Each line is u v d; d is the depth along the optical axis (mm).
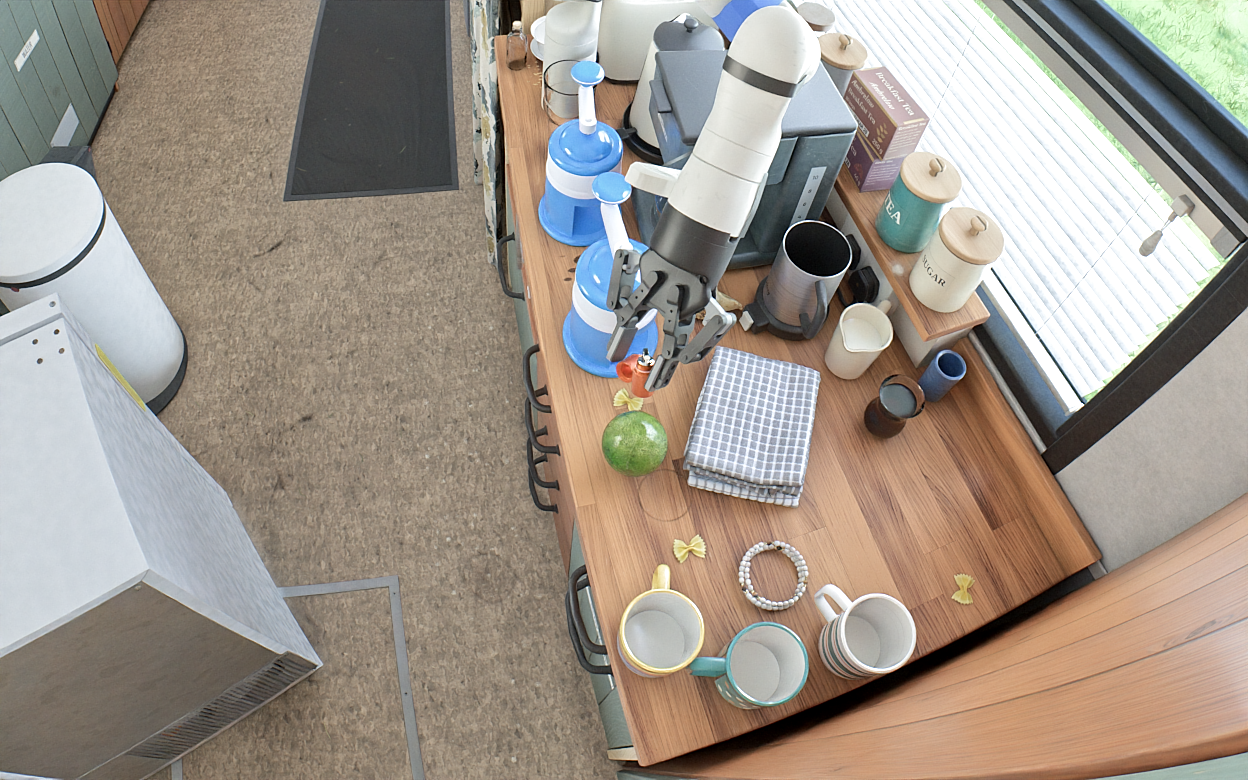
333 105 2278
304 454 1339
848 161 1075
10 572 456
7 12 1384
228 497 1186
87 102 1801
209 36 2406
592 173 950
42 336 690
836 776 241
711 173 601
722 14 657
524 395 1615
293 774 796
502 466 1449
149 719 628
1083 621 379
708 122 626
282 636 858
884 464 810
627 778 762
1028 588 681
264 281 1677
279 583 1090
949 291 852
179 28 2397
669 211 610
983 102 960
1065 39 787
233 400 1386
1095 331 747
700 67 944
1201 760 90
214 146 1999
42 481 551
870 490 777
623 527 693
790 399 807
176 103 2096
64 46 1678
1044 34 819
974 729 219
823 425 847
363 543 1216
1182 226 660
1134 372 665
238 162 1977
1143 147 694
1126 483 657
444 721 963
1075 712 167
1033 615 666
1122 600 368
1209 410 575
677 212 602
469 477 1407
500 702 1020
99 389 728
